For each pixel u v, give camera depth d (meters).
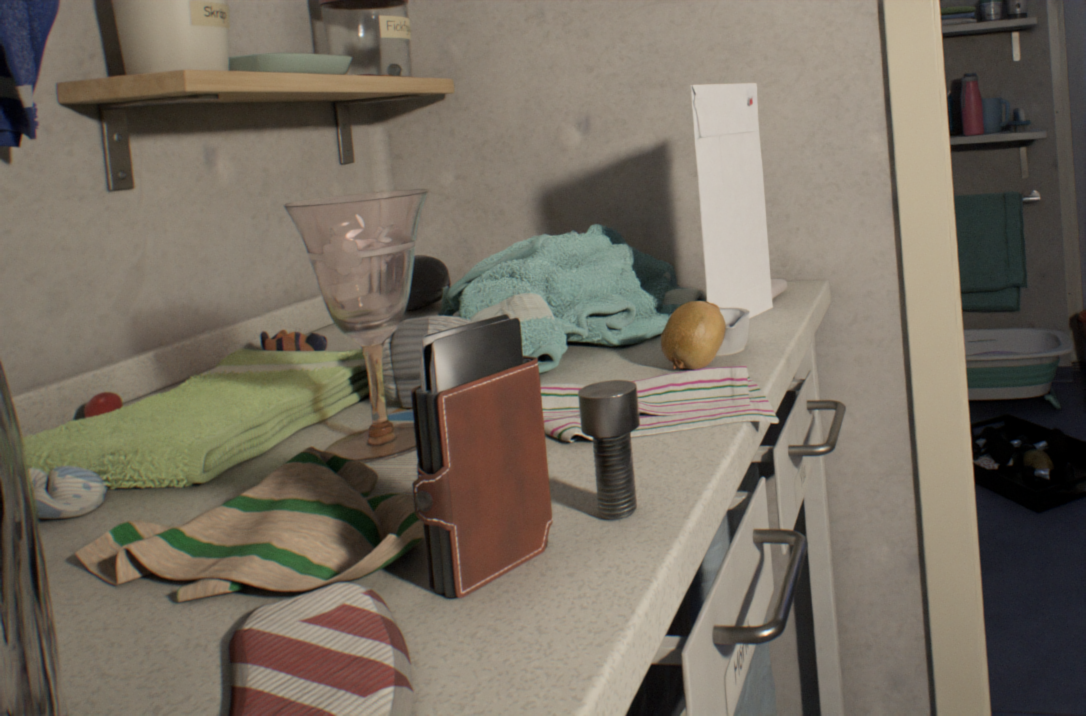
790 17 1.079
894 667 1.097
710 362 0.739
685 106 1.110
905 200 1.053
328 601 0.393
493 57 1.155
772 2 1.083
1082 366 3.591
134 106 0.808
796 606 1.117
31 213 0.733
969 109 3.275
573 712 0.321
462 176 1.172
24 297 0.722
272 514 0.468
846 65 1.070
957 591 1.066
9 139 0.690
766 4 1.084
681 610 0.708
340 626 0.374
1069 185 3.565
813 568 1.074
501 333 0.434
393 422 0.664
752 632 0.555
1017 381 3.152
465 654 0.362
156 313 0.841
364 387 0.743
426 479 0.400
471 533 0.410
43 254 0.740
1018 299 3.416
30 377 0.722
